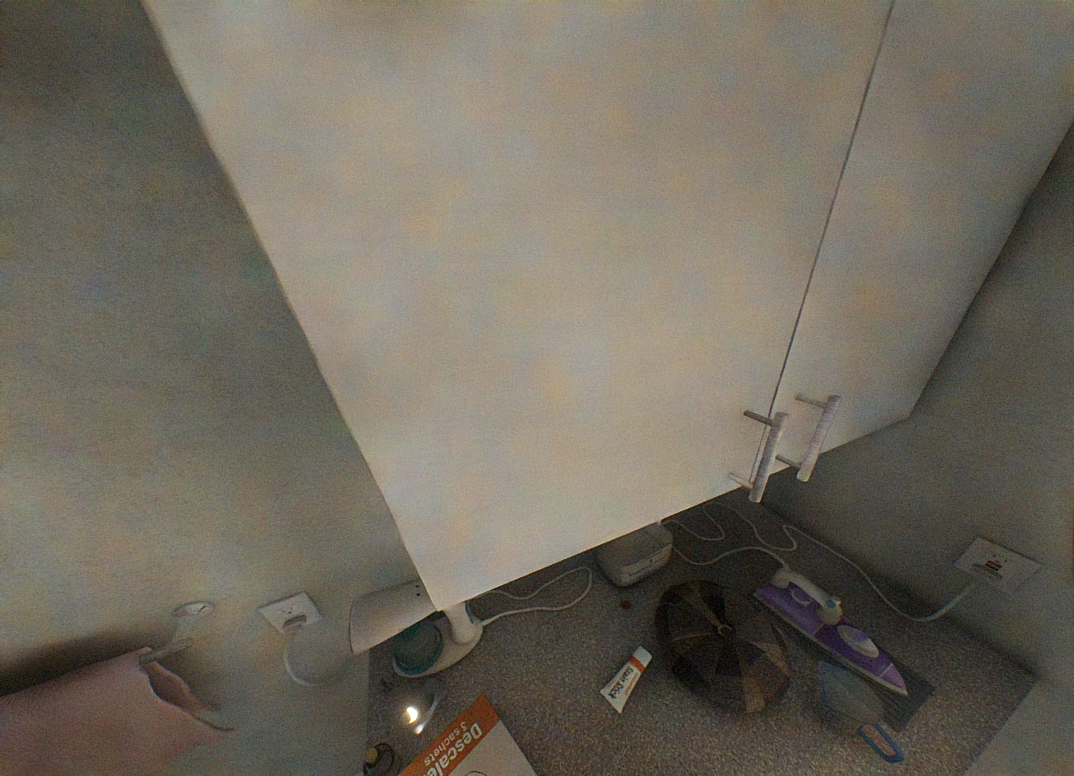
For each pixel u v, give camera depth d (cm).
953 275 45.5
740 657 56.6
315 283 17.1
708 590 67.6
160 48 30.0
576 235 21.6
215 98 13.2
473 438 25.2
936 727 52.7
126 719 47.7
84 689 44.1
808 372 41.0
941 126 31.4
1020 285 49.1
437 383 22.1
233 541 51.9
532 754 52.1
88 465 40.7
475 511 28.5
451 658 64.2
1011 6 28.4
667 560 81.6
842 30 23.0
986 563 60.4
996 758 68.0
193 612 53.0
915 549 70.2
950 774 48.0
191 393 41.7
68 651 49.0
